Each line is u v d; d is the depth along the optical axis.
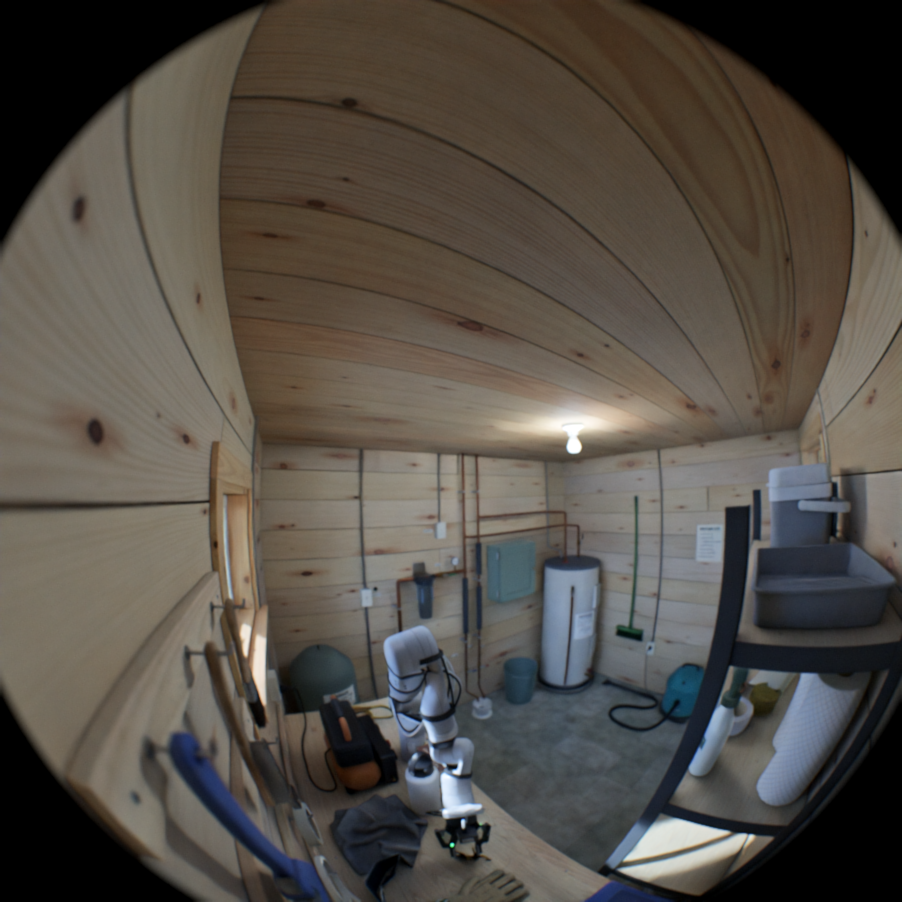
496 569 2.281
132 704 0.067
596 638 2.469
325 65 0.066
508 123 0.150
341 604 1.752
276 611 1.526
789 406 0.790
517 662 2.350
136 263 0.096
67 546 0.065
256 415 1.047
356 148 0.172
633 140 0.136
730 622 0.256
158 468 0.211
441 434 1.576
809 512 0.392
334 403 0.991
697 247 0.256
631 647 2.133
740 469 1.530
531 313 0.499
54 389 0.052
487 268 0.382
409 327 0.548
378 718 0.943
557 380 0.828
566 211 0.260
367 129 0.151
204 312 0.279
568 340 0.592
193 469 0.332
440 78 0.100
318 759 0.666
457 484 2.308
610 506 2.516
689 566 1.822
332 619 1.706
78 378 0.072
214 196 0.164
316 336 0.547
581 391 0.913
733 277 0.283
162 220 0.101
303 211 0.243
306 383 0.790
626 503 2.377
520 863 0.271
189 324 0.239
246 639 0.667
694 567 1.785
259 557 1.345
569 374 0.780
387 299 0.452
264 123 0.109
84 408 0.084
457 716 1.952
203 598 0.282
